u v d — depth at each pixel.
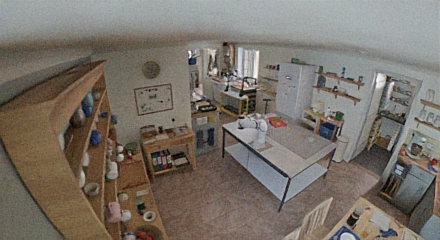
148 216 1.329
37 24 0.167
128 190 1.594
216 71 6.738
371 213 1.310
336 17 0.228
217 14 0.317
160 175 3.053
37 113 0.366
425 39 0.181
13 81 0.443
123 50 2.293
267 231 2.030
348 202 2.291
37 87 0.583
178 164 3.086
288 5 0.206
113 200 1.113
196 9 0.263
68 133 0.861
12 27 0.135
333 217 2.090
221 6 0.242
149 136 2.791
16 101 0.392
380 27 0.214
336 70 3.186
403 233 0.986
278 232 2.000
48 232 0.459
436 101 1.588
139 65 2.492
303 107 3.792
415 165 1.653
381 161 3.121
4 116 0.309
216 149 3.874
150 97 2.745
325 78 3.436
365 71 2.640
